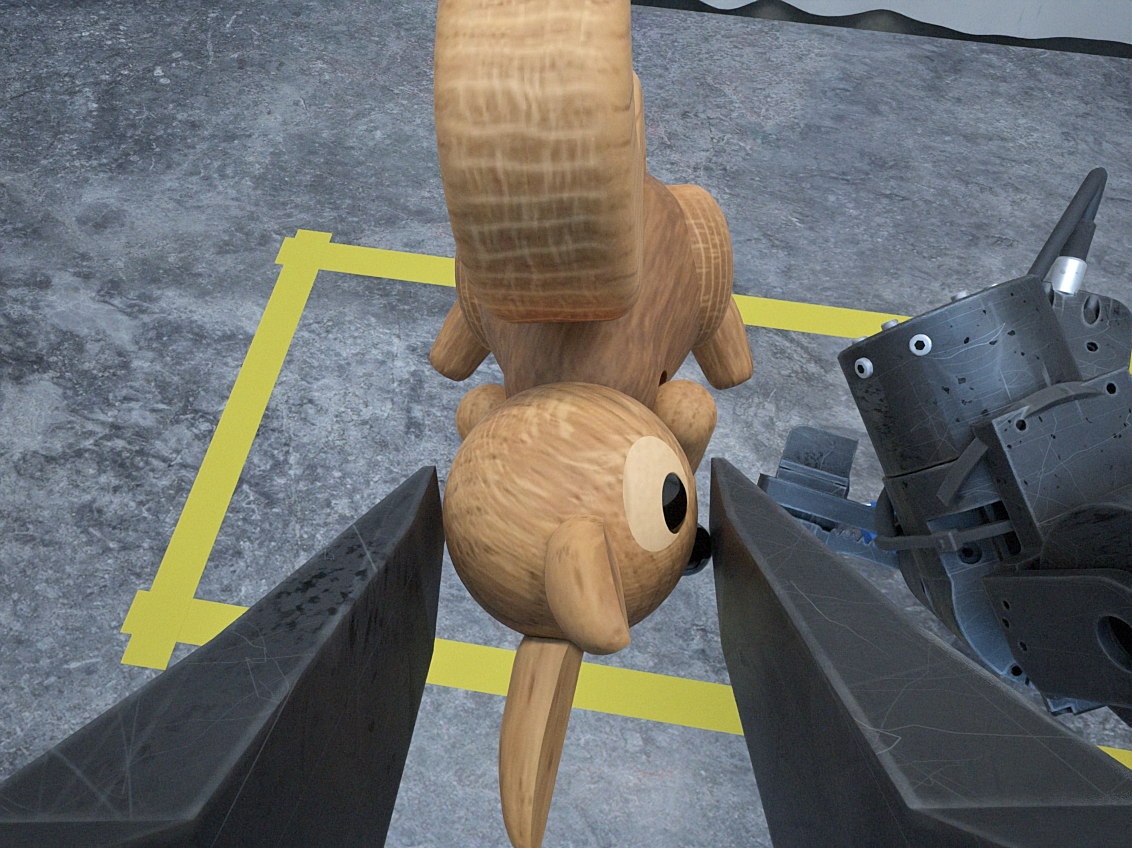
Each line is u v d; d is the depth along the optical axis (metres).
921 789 0.059
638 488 0.099
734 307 0.167
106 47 0.703
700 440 0.128
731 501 0.099
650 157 0.656
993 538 0.266
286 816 0.072
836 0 0.735
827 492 0.393
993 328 0.257
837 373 0.562
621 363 0.120
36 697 0.449
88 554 0.488
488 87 0.082
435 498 0.111
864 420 0.290
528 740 0.100
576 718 0.450
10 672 0.455
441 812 0.427
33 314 0.570
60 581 0.480
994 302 0.258
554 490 0.097
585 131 0.082
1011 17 0.726
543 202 0.086
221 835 0.063
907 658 0.072
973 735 0.064
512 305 0.098
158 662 0.459
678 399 0.126
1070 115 0.691
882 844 0.063
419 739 0.443
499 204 0.086
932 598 0.306
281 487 0.512
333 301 0.581
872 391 0.278
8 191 0.623
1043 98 0.700
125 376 0.548
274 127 0.662
